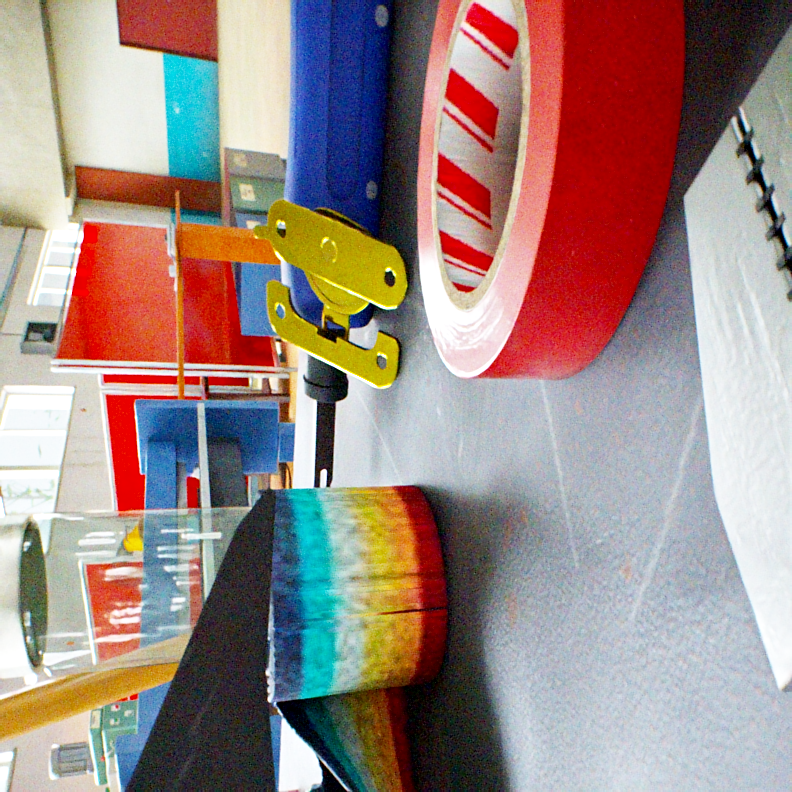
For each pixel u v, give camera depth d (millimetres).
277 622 179
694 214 80
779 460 69
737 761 92
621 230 101
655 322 104
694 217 80
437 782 210
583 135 94
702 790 98
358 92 225
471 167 140
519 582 151
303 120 226
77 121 15522
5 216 14726
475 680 177
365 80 223
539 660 143
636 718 112
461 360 128
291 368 5098
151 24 15073
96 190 16208
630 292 108
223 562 96
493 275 114
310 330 244
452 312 132
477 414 170
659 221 102
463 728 187
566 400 129
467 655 182
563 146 94
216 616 88
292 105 231
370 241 217
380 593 187
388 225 238
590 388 122
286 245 235
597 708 123
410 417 222
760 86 70
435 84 136
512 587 155
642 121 96
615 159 96
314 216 224
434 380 199
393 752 227
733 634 91
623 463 113
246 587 96
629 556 112
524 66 101
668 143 98
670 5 96
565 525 131
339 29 216
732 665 92
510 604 156
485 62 130
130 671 507
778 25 82
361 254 220
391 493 207
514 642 155
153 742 69
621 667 116
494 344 114
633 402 110
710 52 92
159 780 67
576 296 106
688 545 99
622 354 112
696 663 98
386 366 232
